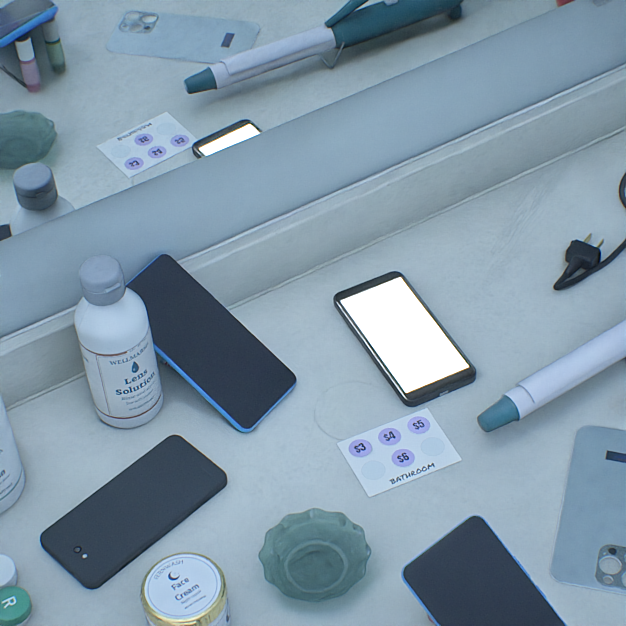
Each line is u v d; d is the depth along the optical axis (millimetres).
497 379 1345
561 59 1474
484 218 1483
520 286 1419
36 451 1321
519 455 1288
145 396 1309
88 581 1217
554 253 1446
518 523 1241
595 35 1478
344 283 1435
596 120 1528
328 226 1422
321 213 1408
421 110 1418
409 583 1125
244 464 1298
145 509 1261
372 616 1191
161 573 1171
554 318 1390
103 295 1228
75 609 1211
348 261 1454
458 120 1452
